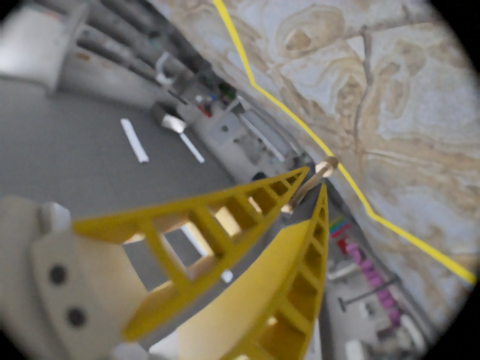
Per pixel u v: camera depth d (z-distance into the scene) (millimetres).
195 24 262
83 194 929
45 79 770
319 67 141
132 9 806
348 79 113
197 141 4713
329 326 533
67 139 1015
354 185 325
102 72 1478
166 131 3344
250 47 230
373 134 140
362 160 214
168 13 258
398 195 143
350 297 649
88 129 1363
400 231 165
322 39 92
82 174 1020
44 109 804
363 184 266
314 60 136
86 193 962
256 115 881
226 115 4314
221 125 4436
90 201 956
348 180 349
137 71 1954
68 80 1108
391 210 182
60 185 761
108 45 1026
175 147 3125
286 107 391
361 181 269
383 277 381
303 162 3515
